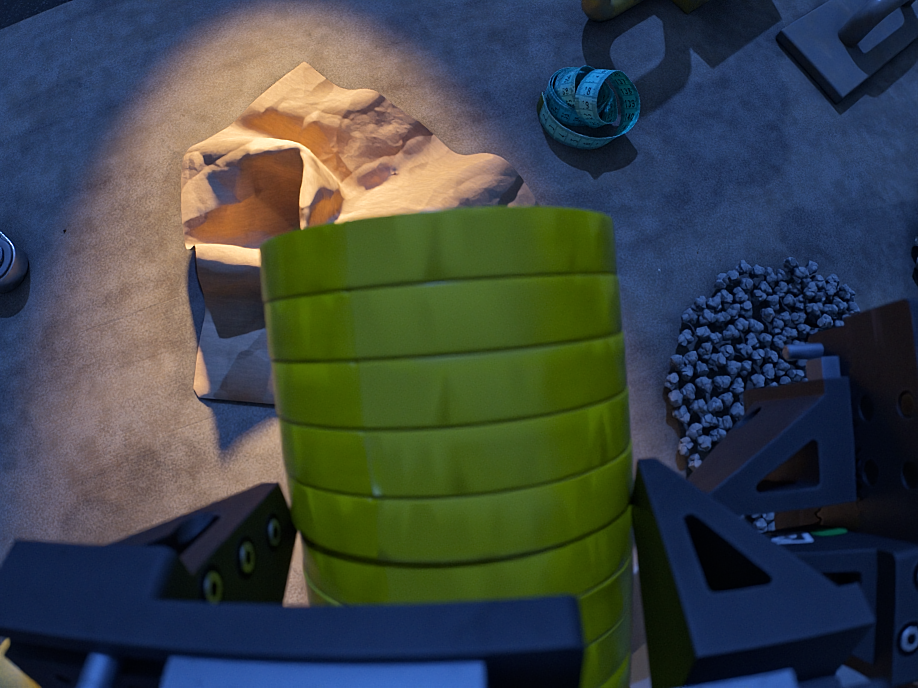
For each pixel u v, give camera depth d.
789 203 0.467
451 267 0.102
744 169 0.469
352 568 0.113
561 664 0.066
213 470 0.373
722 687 0.063
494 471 0.104
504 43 0.473
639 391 0.415
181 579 0.080
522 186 0.412
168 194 0.413
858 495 0.137
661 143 0.465
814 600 0.087
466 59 0.465
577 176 0.449
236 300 0.394
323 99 0.427
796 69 0.506
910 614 0.105
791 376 0.418
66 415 0.370
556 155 0.452
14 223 0.396
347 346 0.106
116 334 0.386
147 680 0.073
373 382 0.104
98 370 0.379
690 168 0.463
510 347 0.104
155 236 0.405
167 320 0.392
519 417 0.105
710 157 0.468
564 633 0.065
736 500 0.135
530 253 0.105
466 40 0.470
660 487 0.113
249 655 0.066
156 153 0.420
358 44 0.459
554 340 0.107
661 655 0.104
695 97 0.481
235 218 0.391
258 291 0.386
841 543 0.125
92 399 0.374
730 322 0.435
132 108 0.427
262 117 0.425
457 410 0.103
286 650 0.066
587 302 0.112
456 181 0.395
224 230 0.393
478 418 0.103
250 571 0.105
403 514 0.105
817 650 0.085
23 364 0.374
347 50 0.456
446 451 0.103
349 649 0.065
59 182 0.407
